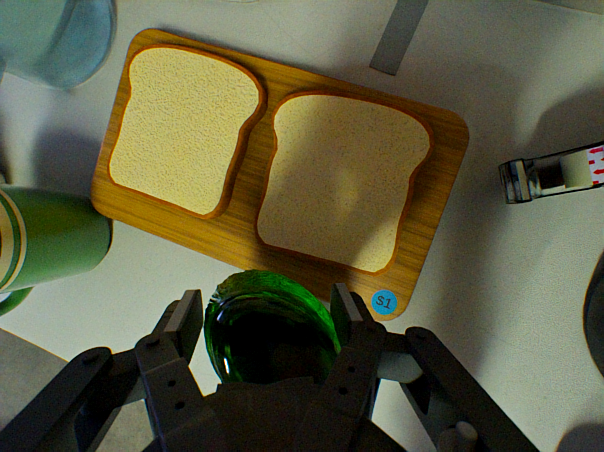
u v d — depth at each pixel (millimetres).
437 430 97
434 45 216
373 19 222
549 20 205
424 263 221
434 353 106
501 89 210
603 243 203
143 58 219
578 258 205
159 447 75
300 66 232
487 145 212
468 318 217
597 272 204
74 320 270
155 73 218
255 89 206
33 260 198
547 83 206
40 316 276
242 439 77
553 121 206
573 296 206
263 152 220
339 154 198
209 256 229
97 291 266
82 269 246
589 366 206
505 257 212
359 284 211
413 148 191
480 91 212
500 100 210
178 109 216
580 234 205
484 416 83
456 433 80
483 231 214
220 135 211
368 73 224
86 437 96
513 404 214
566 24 203
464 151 199
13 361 1179
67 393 89
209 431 70
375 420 230
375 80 223
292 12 232
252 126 217
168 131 217
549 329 209
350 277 212
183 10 246
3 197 189
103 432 100
